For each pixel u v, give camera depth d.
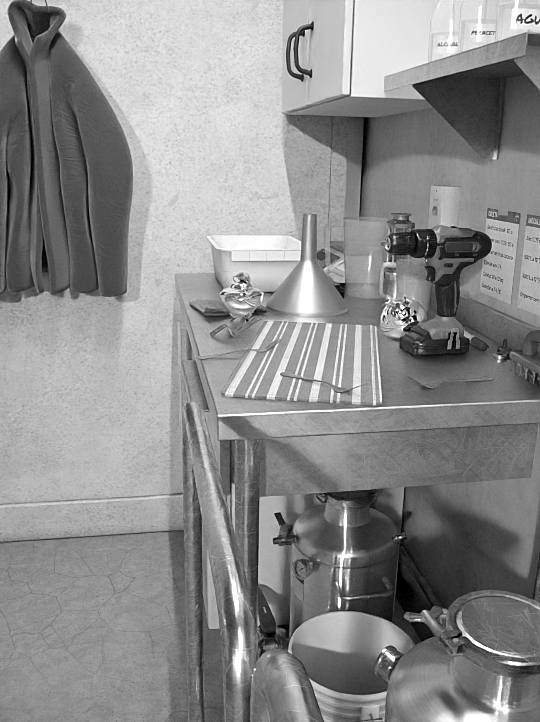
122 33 2.000
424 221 1.795
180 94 2.075
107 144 1.898
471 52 1.040
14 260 1.985
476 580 1.562
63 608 2.005
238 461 1.035
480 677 0.742
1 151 1.870
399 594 2.058
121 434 2.334
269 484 1.103
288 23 1.924
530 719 0.726
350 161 2.220
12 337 2.182
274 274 1.857
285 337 1.395
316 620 1.484
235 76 2.089
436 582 1.785
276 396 1.048
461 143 1.570
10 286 2.017
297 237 2.259
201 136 2.119
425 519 1.848
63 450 2.313
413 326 1.341
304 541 1.568
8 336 2.179
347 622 1.508
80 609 2.003
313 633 1.487
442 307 1.306
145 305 2.231
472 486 1.572
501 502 1.442
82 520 2.367
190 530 0.934
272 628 1.642
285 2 1.954
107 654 1.822
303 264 1.646
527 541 1.344
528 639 0.738
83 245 2.005
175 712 1.632
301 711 0.322
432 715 0.748
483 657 0.717
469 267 1.554
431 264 1.274
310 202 2.235
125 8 1.983
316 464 1.109
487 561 1.508
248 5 2.040
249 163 2.167
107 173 1.913
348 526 1.569
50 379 2.240
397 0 1.409
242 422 0.987
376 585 1.549
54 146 1.952
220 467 1.088
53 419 2.278
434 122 1.710
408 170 1.889
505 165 1.382
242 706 0.453
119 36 2.001
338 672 1.537
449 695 0.762
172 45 2.033
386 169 2.059
